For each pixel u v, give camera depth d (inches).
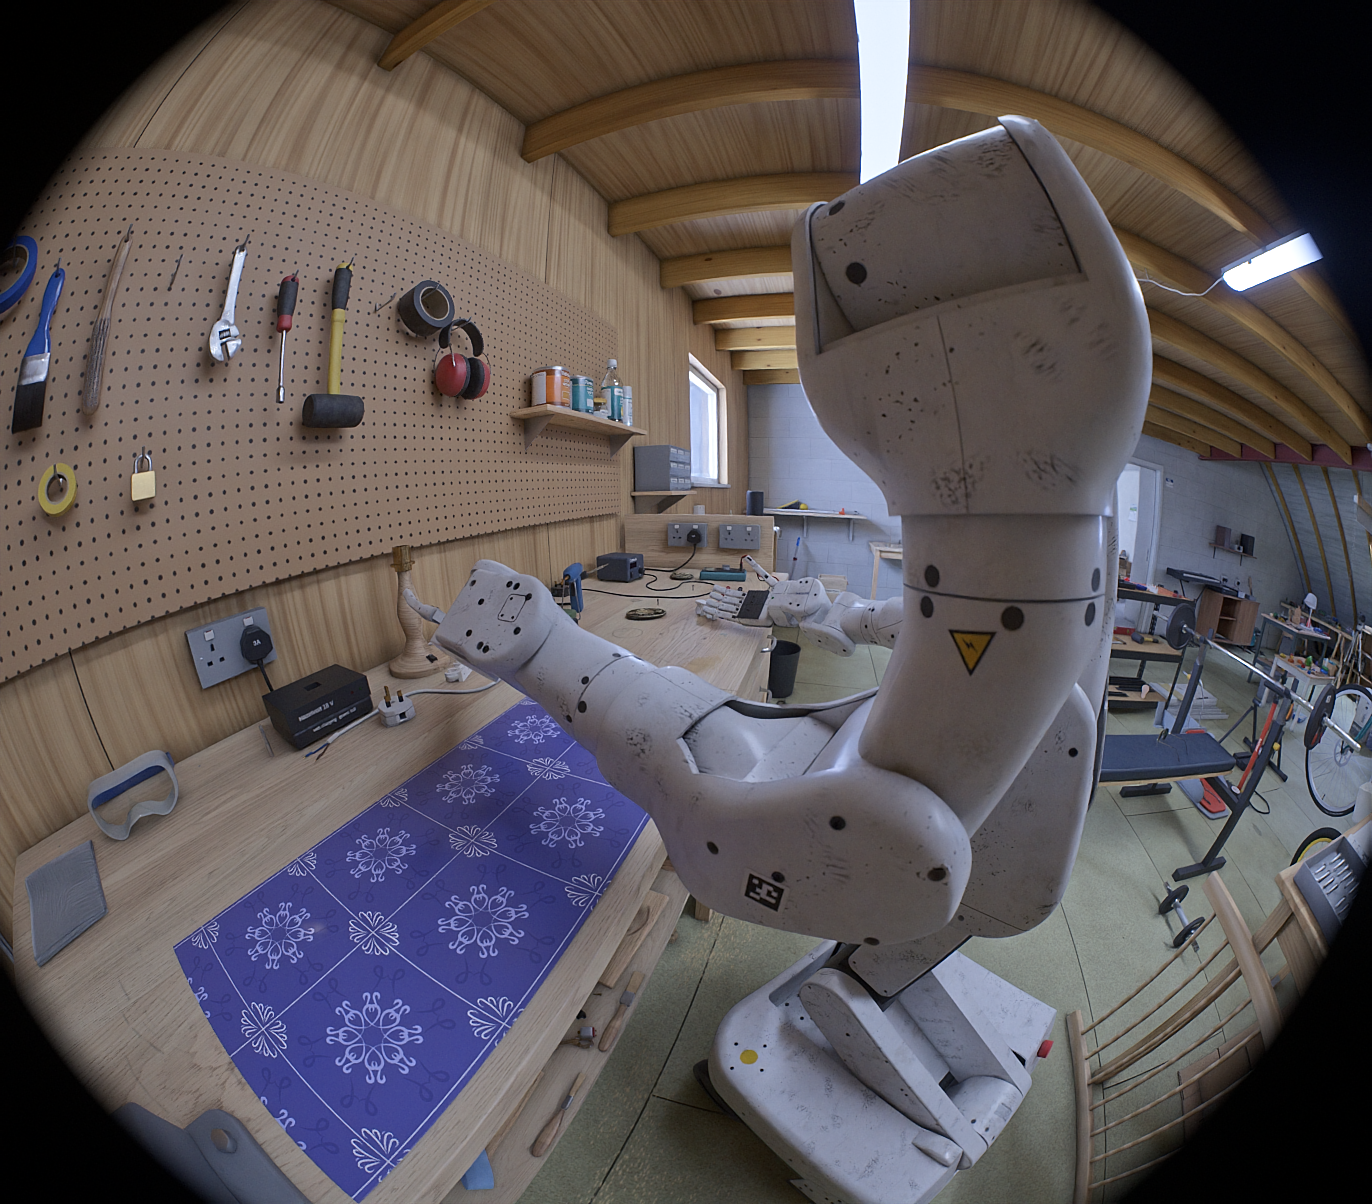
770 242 60.78
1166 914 18.48
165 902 5.63
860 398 5.03
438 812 14.61
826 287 5.54
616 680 10.44
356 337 21.61
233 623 16.97
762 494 102.18
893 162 25.03
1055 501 3.31
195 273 8.60
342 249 17.47
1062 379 2.69
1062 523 3.48
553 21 11.22
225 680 17.12
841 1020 15.44
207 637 15.18
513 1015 7.11
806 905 5.77
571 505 52.41
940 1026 14.89
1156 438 93.83
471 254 28.82
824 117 25.47
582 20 11.65
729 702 10.86
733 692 25.40
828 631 27.59
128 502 9.62
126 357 6.84
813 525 171.96
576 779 17.38
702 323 93.61
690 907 44.12
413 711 21.92
